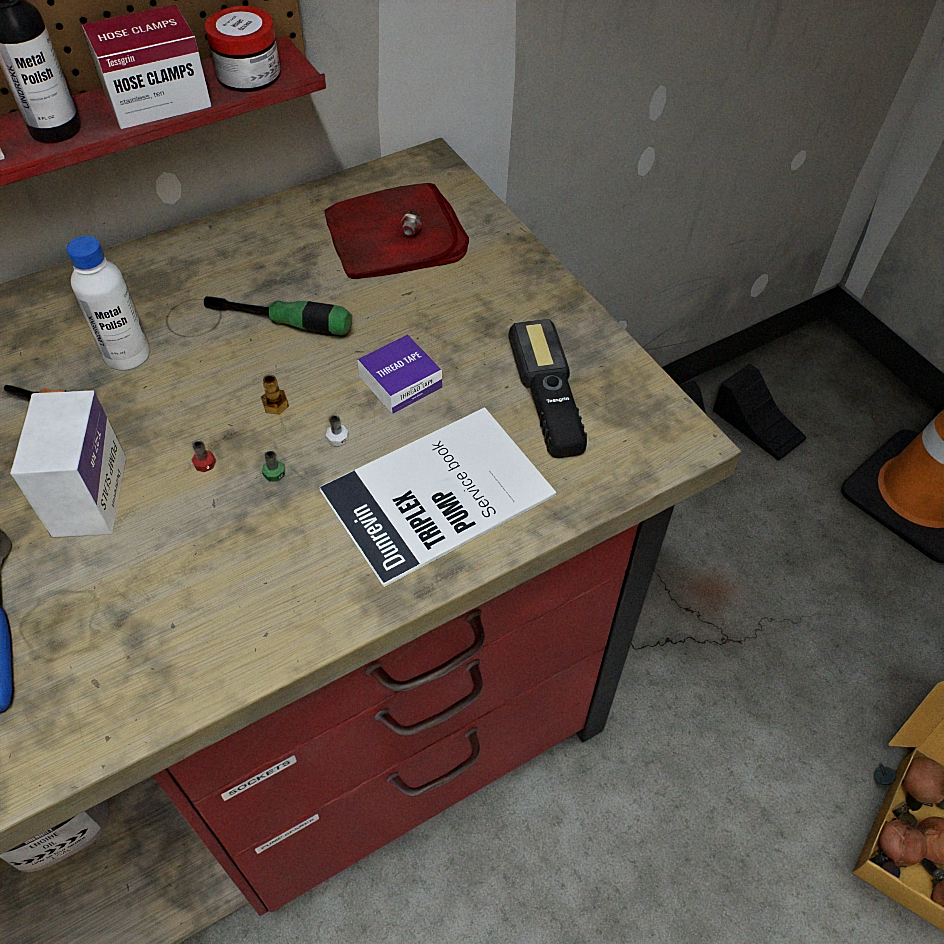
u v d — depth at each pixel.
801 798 1.719
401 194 1.301
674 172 1.734
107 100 1.052
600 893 1.619
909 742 1.675
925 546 2.018
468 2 1.260
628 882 1.630
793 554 2.027
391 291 1.194
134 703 0.866
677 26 1.484
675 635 1.910
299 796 1.201
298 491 1.009
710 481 1.060
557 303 1.184
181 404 1.080
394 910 1.601
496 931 1.583
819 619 1.935
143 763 0.844
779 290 2.247
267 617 0.919
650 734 1.787
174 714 0.860
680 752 1.767
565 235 1.700
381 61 1.255
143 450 1.040
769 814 1.701
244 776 1.074
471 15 1.276
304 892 1.498
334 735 1.122
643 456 1.041
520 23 1.327
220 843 1.214
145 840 1.486
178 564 0.954
